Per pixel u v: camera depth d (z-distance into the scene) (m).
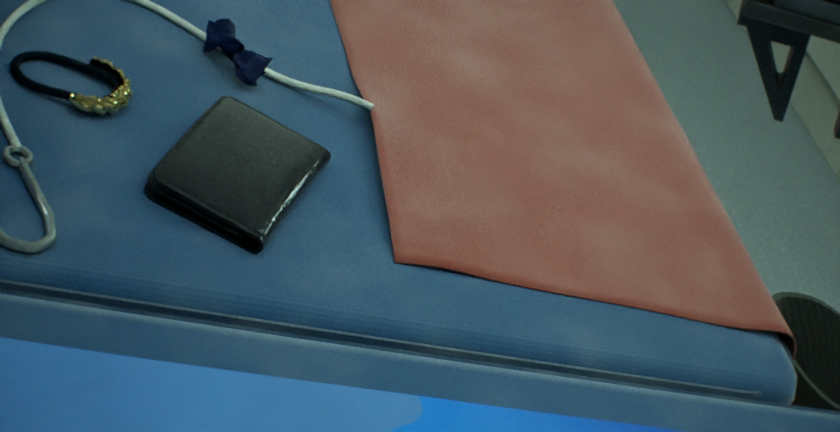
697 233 1.012
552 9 1.200
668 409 0.850
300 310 0.796
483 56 1.091
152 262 0.777
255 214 0.819
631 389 0.856
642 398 0.849
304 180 0.864
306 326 0.795
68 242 0.763
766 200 2.292
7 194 0.773
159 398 0.702
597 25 1.202
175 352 0.732
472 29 1.118
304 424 0.727
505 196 0.956
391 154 0.930
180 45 0.948
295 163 0.870
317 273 0.823
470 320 0.843
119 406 0.688
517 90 1.071
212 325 0.766
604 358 0.869
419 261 0.863
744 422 0.869
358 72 1.001
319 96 0.964
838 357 1.368
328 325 0.800
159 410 0.696
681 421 0.846
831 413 0.922
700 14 2.758
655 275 0.951
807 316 1.377
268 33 1.001
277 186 0.846
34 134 0.820
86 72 0.880
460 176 0.952
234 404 0.719
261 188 0.838
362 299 0.821
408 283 0.848
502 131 1.017
